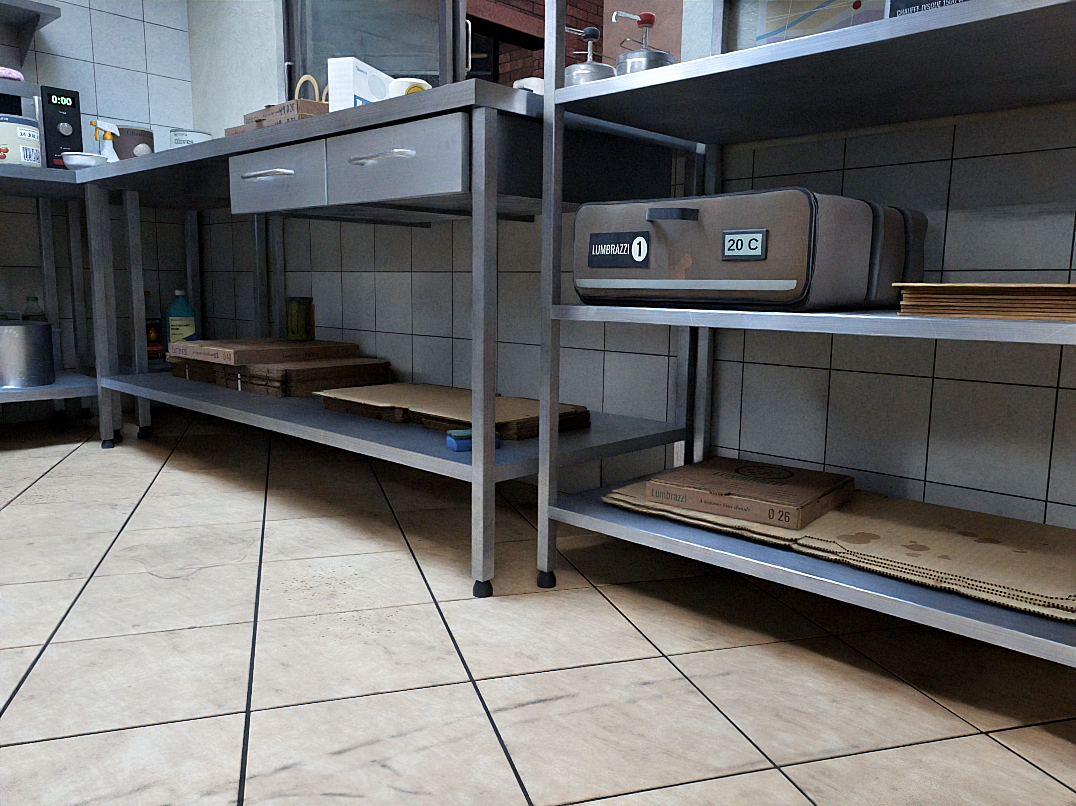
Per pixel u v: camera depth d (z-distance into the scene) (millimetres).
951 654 1304
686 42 1878
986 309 1056
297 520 1971
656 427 1918
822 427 1731
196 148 2066
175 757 996
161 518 1978
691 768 984
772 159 1756
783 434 1794
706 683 1192
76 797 921
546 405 1508
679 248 1317
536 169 1531
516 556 1730
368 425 1893
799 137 1714
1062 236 1411
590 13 5175
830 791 946
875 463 1661
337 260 2923
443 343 2561
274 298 3175
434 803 912
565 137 1578
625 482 1716
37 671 1211
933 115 1502
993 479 1516
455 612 1433
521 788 945
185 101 3561
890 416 1633
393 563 1678
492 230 1421
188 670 1214
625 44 5161
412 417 1928
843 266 1255
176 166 2204
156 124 3486
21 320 2803
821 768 990
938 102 1398
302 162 1754
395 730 1057
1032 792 956
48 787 939
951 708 1138
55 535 1844
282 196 1822
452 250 2493
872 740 1054
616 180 1700
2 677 1193
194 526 1916
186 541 1806
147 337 3030
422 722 1077
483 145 1390
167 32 3483
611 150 1679
